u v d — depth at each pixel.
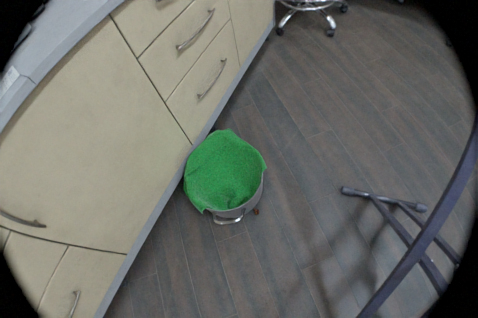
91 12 0.419
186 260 0.939
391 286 0.480
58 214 0.518
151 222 0.928
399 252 0.801
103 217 0.666
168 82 0.740
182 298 0.869
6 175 0.375
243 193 0.977
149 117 0.715
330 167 1.019
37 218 0.466
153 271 0.939
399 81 1.178
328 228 0.899
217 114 1.153
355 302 0.755
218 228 0.980
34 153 0.423
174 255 0.957
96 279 0.708
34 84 0.364
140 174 0.764
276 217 0.958
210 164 0.986
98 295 0.737
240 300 0.832
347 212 0.914
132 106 0.636
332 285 0.798
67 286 0.595
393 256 0.799
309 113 1.179
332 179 0.991
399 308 0.709
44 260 0.505
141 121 0.689
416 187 0.901
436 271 0.371
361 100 1.161
